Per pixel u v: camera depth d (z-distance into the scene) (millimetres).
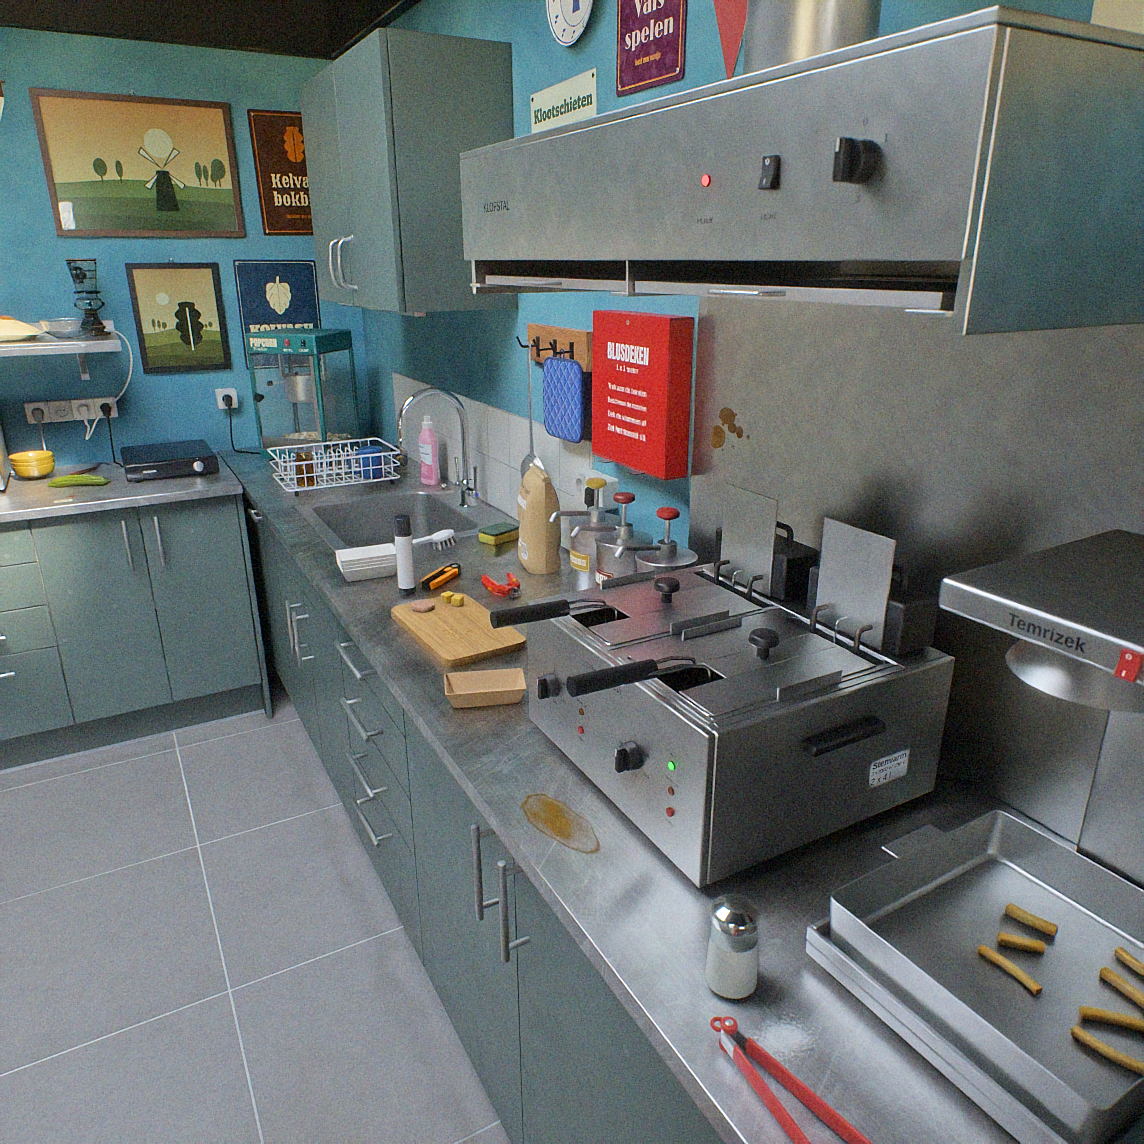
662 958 912
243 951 2105
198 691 3012
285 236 3242
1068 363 991
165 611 2877
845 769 1062
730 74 1391
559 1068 1210
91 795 2721
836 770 1054
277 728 3106
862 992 838
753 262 1040
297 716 3187
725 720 958
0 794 2728
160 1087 1760
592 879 1028
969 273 592
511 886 1260
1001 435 1081
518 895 1240
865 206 644
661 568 1565
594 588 1342
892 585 1142
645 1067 961
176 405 3233
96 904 2261
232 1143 1648
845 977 855
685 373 1610
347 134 2185
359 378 3534
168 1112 1709
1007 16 536
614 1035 1022
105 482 2822
